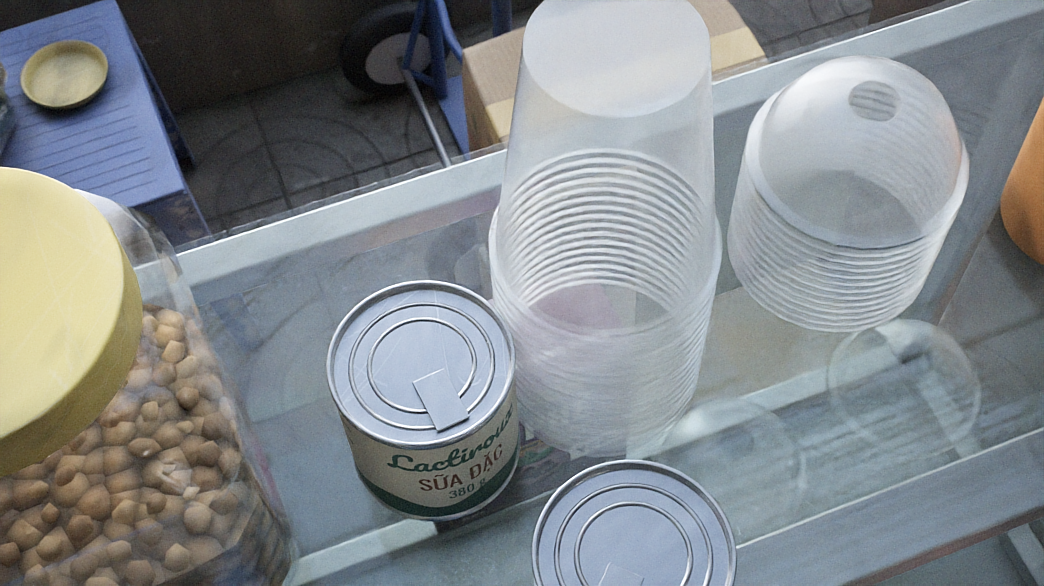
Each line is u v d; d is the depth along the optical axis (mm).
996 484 589
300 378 2085
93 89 1844
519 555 1055
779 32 2433
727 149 757
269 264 658
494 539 1062
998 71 1880
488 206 688
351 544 1041
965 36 724
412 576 1048
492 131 1533
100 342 397
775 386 1106
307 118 2349
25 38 1898
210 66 2302
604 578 482
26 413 386
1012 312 2124
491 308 536
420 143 2317
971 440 1078
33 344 398
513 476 790
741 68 1557
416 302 542
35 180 428
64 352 396
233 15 2224
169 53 2241
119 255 413
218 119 2351
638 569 486
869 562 572
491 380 523
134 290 422
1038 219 618
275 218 2241
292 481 1996
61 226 420
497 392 521
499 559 1054
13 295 407
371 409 518
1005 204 646
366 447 526
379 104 2363
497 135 1516
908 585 1037
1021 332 2105
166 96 2323
